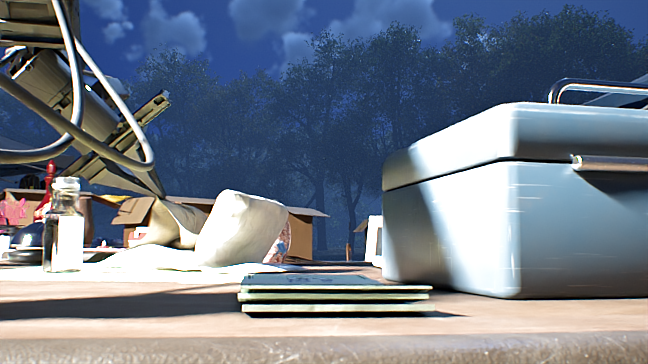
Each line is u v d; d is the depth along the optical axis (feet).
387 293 0.709
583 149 0.943
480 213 0.978
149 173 2.398
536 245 0.912
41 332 0.527
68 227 1.615
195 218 2.435
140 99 160.402
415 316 0.687
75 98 1.295
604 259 0.933
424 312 0.731
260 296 0.664
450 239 1.084
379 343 0.498
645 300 0.911
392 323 0.622
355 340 0.506
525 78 111.478
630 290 0.937
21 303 0.780
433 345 0.498
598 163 0.924
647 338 0.532
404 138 125.731
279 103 145.338
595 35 105.069
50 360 0.442
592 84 1.246
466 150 1.033
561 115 0.944
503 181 0.922
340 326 0.595
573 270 0.921
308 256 22.349
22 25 1.992
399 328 0.583
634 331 0.566
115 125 2.242
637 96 19.172
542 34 116.651
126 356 0.452
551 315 0.703
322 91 150.070
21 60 2.205
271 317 0.666
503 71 110.715
